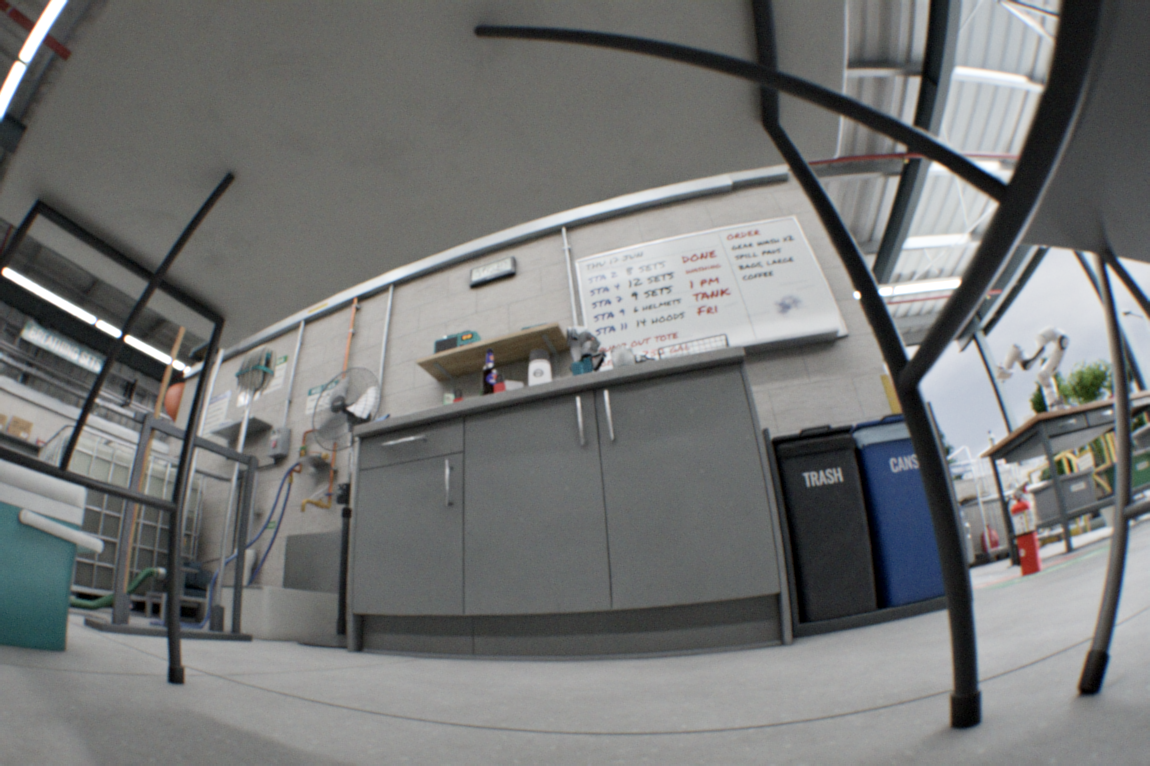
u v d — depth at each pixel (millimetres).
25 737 207
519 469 1539
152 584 2491
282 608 1954
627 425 1431
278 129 444
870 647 733
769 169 2054
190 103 374
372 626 1663
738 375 1327
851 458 1272
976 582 1605
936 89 1843
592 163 531
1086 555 919
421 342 2716
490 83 419
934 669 420
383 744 435
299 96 406
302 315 3284
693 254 2142
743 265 2012
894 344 302
